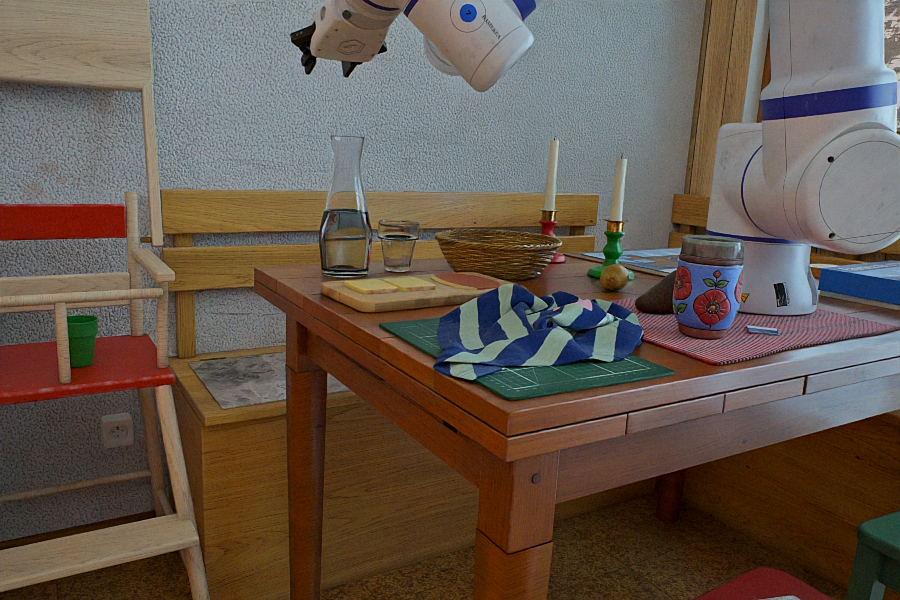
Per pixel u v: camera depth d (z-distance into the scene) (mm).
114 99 1529
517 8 993
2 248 1479
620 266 1226
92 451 1653
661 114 2366
